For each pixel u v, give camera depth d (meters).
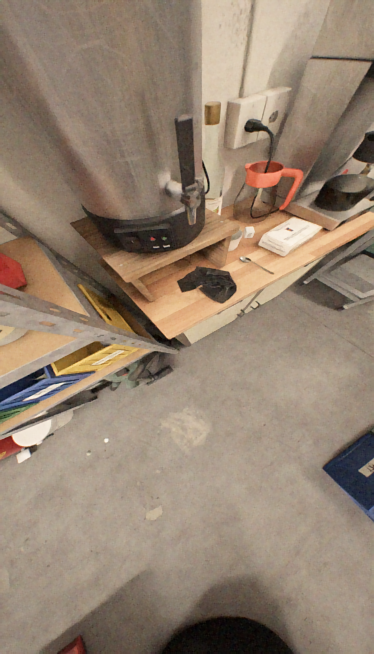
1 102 0.246
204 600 0.720
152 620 0.706
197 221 0.300
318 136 0.414
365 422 0.963
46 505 0.895
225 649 0.605
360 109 0.378
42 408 0.571
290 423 0.986
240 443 0.959
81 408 1.101
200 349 1.227
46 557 0.809
